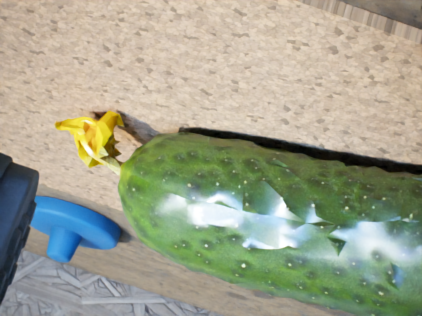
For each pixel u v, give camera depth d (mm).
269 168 349
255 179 346
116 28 323
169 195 355
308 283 345
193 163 355
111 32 326
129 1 304
